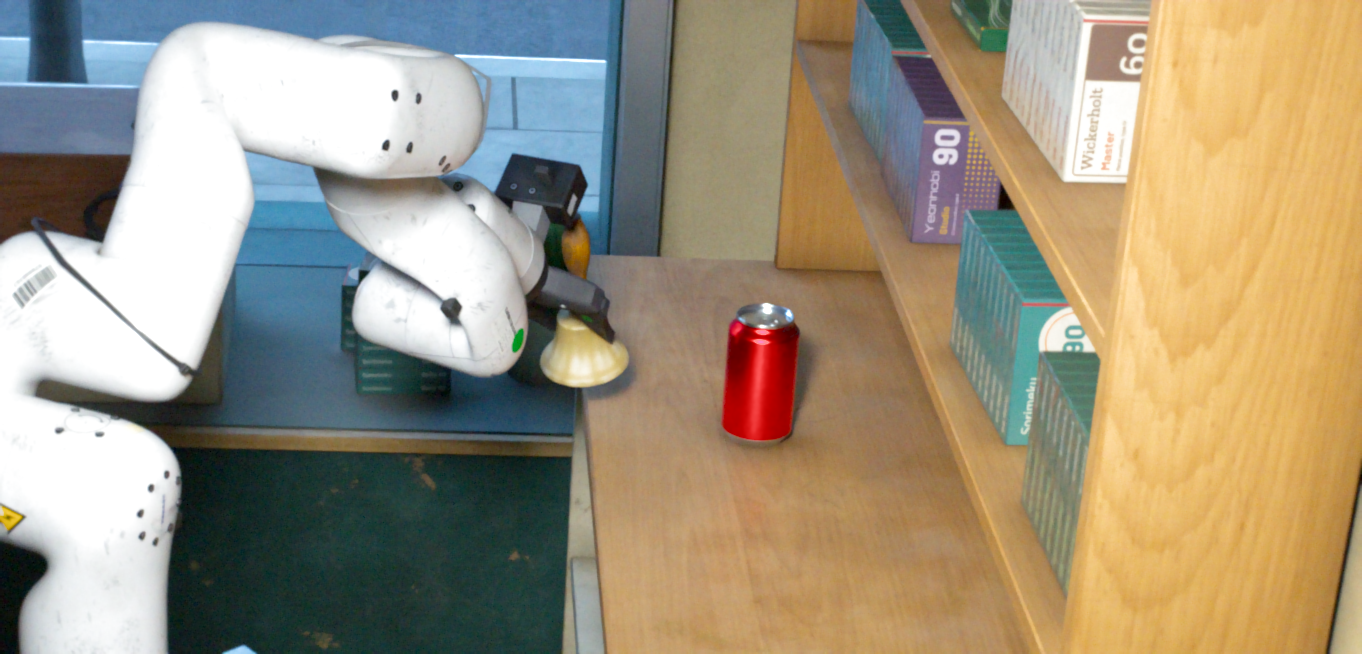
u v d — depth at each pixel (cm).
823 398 243.8
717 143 330.4
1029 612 153.7
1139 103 131.0
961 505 224.4
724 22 324.0
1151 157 130.9
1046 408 161.2
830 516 220.9
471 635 299.9
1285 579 141.5
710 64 326.1
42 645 161.0
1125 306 134.2
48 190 282.9
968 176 208.8
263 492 290.7
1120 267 133.8
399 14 637.9
